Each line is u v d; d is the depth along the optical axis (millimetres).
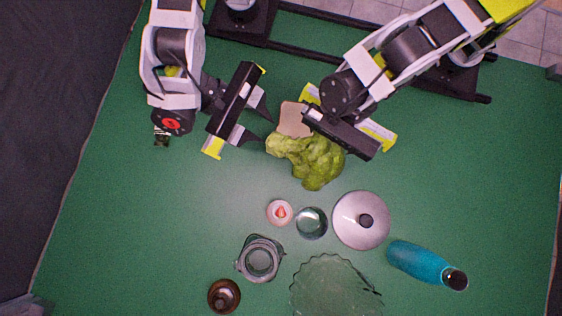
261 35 813
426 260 563
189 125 410
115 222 757
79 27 671
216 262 738
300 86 819
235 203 764
